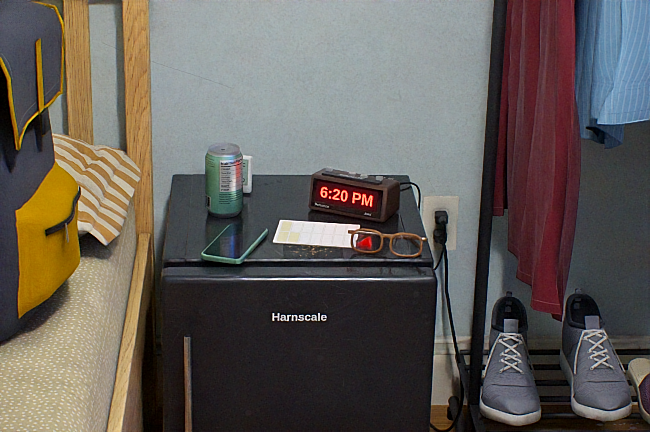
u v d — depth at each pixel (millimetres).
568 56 2316
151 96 2833
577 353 2783
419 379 2499
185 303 2426
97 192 2507
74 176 2501
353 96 2853
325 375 2488
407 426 2532
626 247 2999
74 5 2708
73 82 2762
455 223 2955
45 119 2099
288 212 2668
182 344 2453
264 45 2807
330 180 2650
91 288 2314
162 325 2444
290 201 2718
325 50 2816
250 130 2868
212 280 2415
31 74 2053
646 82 2313
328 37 2807
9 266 2060
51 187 2145
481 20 2809
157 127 2857
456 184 2930
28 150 2082
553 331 3062
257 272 2434
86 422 1987
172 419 2505
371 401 2510
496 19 2512
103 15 2770
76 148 2602
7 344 2121
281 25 2794
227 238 2527
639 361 2890
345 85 2844
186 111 2848
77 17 2717
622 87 2298
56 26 2170
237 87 2835
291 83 2837
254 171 2900
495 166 2613
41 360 2079
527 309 3040
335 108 2860
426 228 2956
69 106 2779
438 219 2917
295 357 2472
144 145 2799
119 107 2838
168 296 2420
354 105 2859
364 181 2627
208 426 2513
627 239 2992
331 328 2456
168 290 2416
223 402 2497
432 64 2836
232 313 2437
